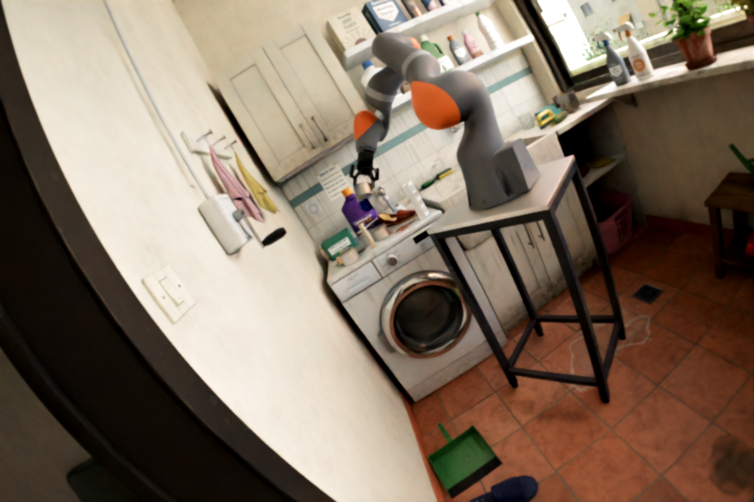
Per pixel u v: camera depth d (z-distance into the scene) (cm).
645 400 88.1
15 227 24.2
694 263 121.3
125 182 44.0
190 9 150.7
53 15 35.0
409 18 175.2
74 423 28.4
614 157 163.5
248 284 72.2
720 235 96.7
